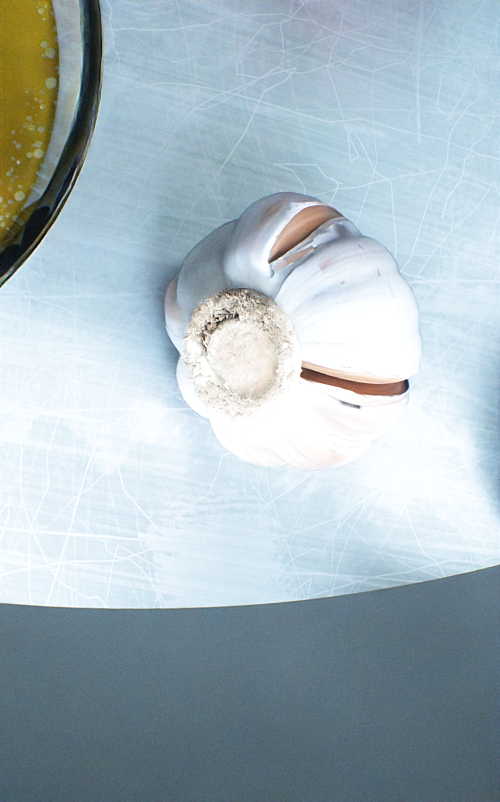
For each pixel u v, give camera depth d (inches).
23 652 2.03
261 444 10.90
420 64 12.94
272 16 12.32
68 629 2.12
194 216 11.87
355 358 10.22
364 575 12.32
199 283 10.78
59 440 11.24
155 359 11.64
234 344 10.52
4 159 6.75
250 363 10.48
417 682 2.00
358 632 2.16
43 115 6.85
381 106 12.72
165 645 2.08
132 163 11.66
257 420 10.71
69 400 11.30
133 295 11.59
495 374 13.04
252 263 10.37
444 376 12.80
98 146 11.55
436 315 12.81
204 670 2.01
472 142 13.12
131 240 11.62
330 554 12.19
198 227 11.88
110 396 11.45
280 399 10.38
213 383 10.67
